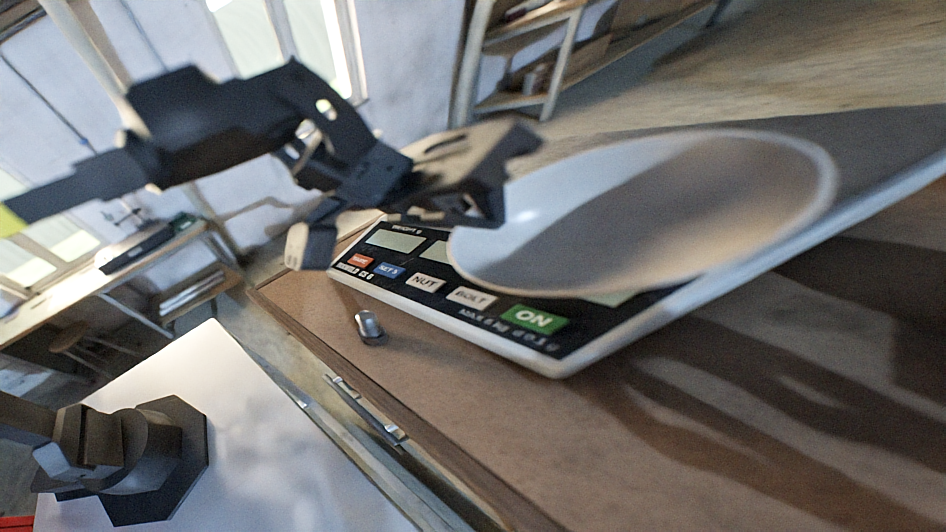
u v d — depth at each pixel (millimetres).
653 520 155
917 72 1066
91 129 1547
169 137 124
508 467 196
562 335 207
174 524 315
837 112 195
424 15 1747
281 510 279
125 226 1967
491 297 247
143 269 1575
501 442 207
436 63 1972
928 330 161
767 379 174
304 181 193
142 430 350
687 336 205
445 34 1865
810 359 172
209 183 1973
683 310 183
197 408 428
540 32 2089
